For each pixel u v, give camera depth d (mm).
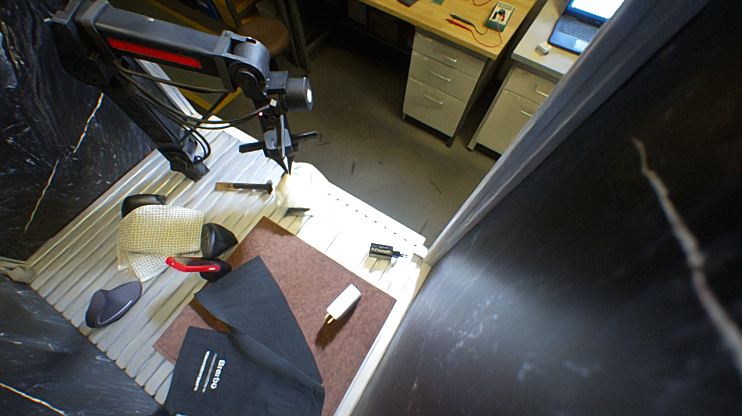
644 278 79
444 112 1690
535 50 1230
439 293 381
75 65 427
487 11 1341
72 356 538
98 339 615
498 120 1584
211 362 595
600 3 1234
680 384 56
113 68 456
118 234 692
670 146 99
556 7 1367
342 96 2107
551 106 207
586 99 191
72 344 568
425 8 1339
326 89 2132
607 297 88
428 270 704
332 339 621
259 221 729
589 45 181
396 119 2030
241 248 699
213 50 435
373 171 1848
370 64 2252
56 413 416
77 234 708
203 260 630
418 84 1634
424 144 1946
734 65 91
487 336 157
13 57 506
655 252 80
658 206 89
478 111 2079
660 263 77
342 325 633
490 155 1895
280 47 1650
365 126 1997
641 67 161
